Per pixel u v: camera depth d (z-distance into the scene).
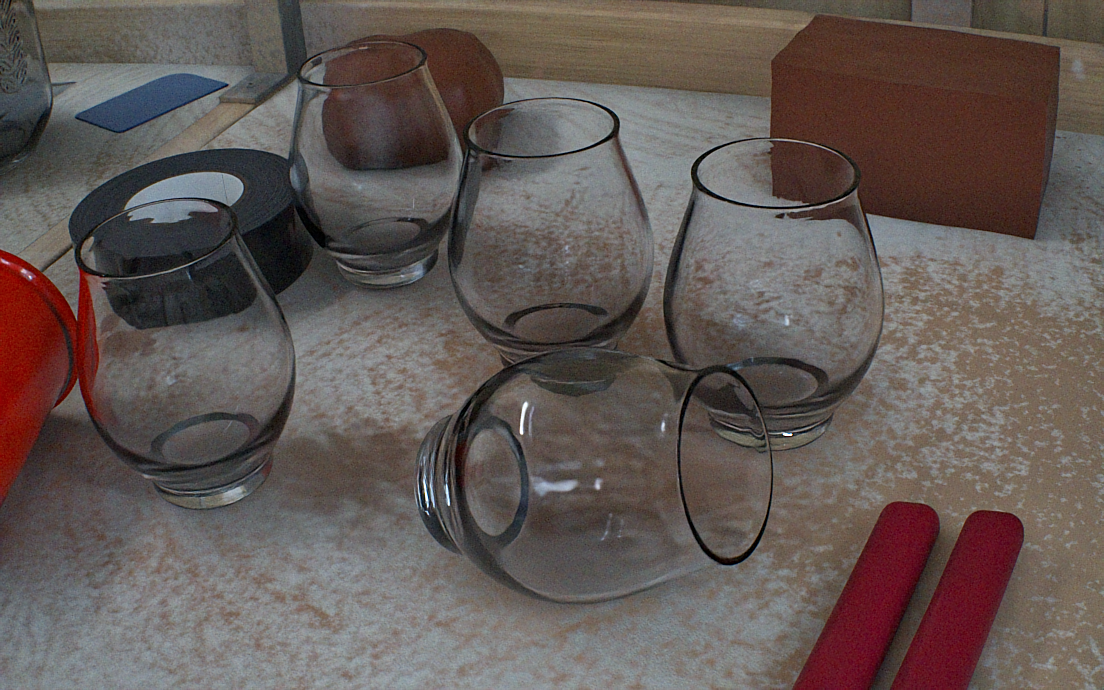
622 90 0.861
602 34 0.857
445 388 0.573
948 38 0.698
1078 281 0.612
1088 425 0.512
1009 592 0.434
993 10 0.800
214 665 0.434
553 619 0.445
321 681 0.426
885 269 0.634
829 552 0.463
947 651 0.384
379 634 0.444
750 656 0.422
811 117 0.672
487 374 0.580
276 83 0.912
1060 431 0.510
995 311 0.594
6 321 0.503
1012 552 0.423
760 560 0.463
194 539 0.494
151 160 0.821
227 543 0.491
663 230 0.685
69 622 0.455
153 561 0.483
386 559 0.478
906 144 0.654
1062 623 0.418
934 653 0.385
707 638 0.431
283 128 0.850
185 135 0.853
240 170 0.691
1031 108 0.615
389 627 0.447
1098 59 0.740
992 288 0.612
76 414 0.575
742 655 0.423
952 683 0.373
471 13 0.883
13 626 0.453
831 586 0.447
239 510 0.508
